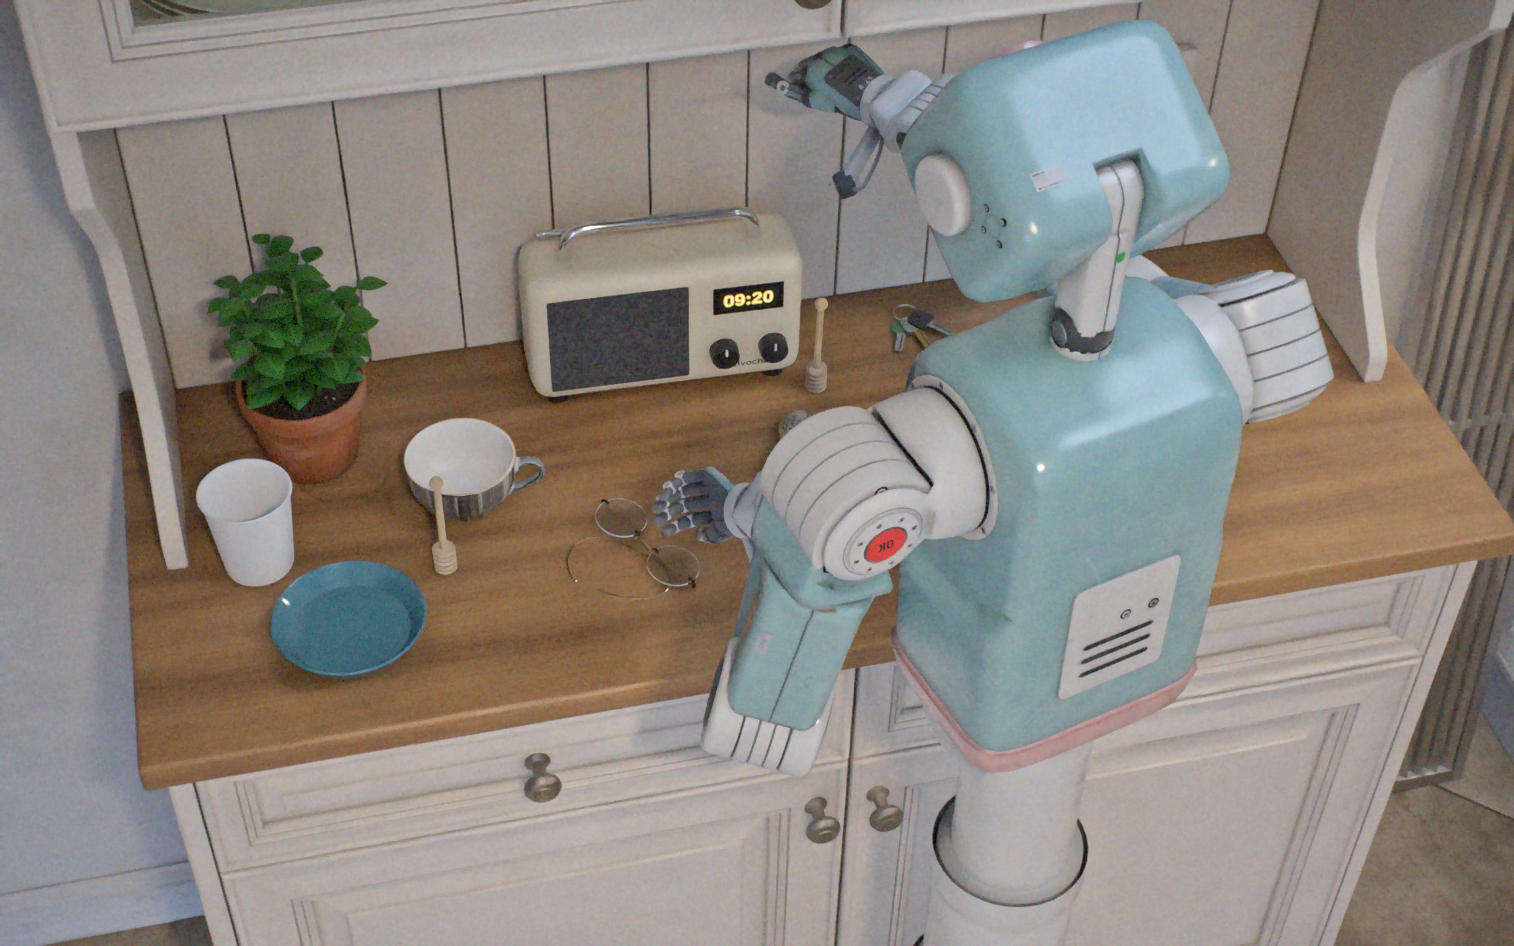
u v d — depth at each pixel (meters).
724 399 2.076
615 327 1.996
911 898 2.219
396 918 2.020
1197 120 1.213
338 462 1.977
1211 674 2.044
